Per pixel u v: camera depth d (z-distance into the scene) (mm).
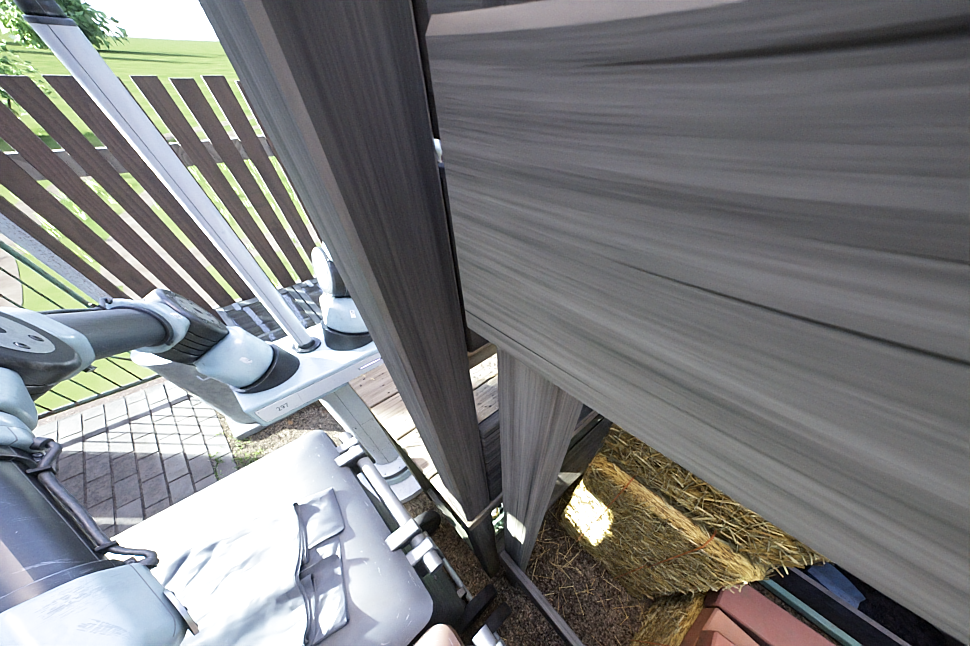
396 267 156
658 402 93
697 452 94
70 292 1574
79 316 451
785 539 523
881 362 55
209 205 639
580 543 1258
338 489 516
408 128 127
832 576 1140
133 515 1476
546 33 64
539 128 75
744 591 821
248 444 1716
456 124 93
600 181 70
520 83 73
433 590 642
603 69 60
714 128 53
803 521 82
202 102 1501
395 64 114
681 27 51
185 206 624
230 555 437
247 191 1740
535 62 68
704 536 664
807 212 51
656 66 55
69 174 1400
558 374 123
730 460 87
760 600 809
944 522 62
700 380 79
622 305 83
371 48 108
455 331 213
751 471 84
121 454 1707
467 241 119
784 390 67
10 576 217
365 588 413
